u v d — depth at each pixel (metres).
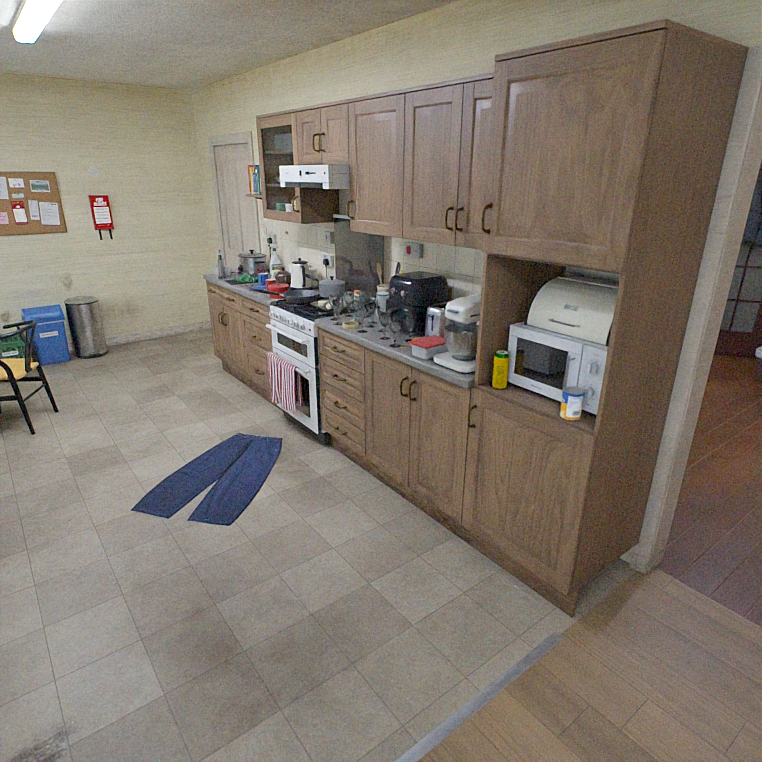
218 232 5.673
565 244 1.798
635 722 1.807
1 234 4.853
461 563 2.541
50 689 1.916
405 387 2.695
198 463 3.383
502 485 2.296
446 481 2.600
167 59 3.994
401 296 2.901
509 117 1.868
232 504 2.970
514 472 2.222
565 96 1.682
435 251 3.124
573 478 1.985
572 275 2.273
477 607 2.284
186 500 3.014
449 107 2.404
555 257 1.838
